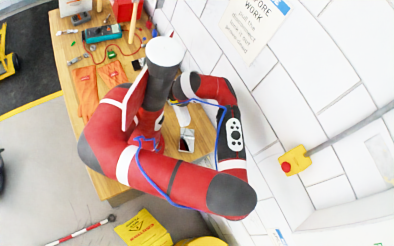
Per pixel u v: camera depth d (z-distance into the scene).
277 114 0.771
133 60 1.176
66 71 1.039
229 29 0.813
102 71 1.088
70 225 1.459
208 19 0.898
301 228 0.650
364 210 0.460
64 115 1.789
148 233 1.184
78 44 1.122
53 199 1.494
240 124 0.753
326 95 0.573
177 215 1.743
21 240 1.253
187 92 0.769
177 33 1.158
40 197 1.461
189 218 1.758
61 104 1.817
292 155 0.691
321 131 0.627
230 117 0.748
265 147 0.892
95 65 1.097
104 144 0.576
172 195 0.522
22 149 1.550
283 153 0.805
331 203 0.657
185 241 1.482
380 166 0.466
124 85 0.689
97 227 1.522
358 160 0.531
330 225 0.529
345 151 0.566
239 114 0.771
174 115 1.114
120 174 0.551
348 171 0.571
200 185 0.513
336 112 0.560
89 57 1.109
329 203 0.666
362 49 0.426
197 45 1.038
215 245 1.322
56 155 1.638
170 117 1.103
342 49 0.482
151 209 1.706
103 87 1.065
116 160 0.554
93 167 0.584
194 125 1.122
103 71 1.090
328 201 0.668
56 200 1.499
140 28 1.279
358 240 0.418
